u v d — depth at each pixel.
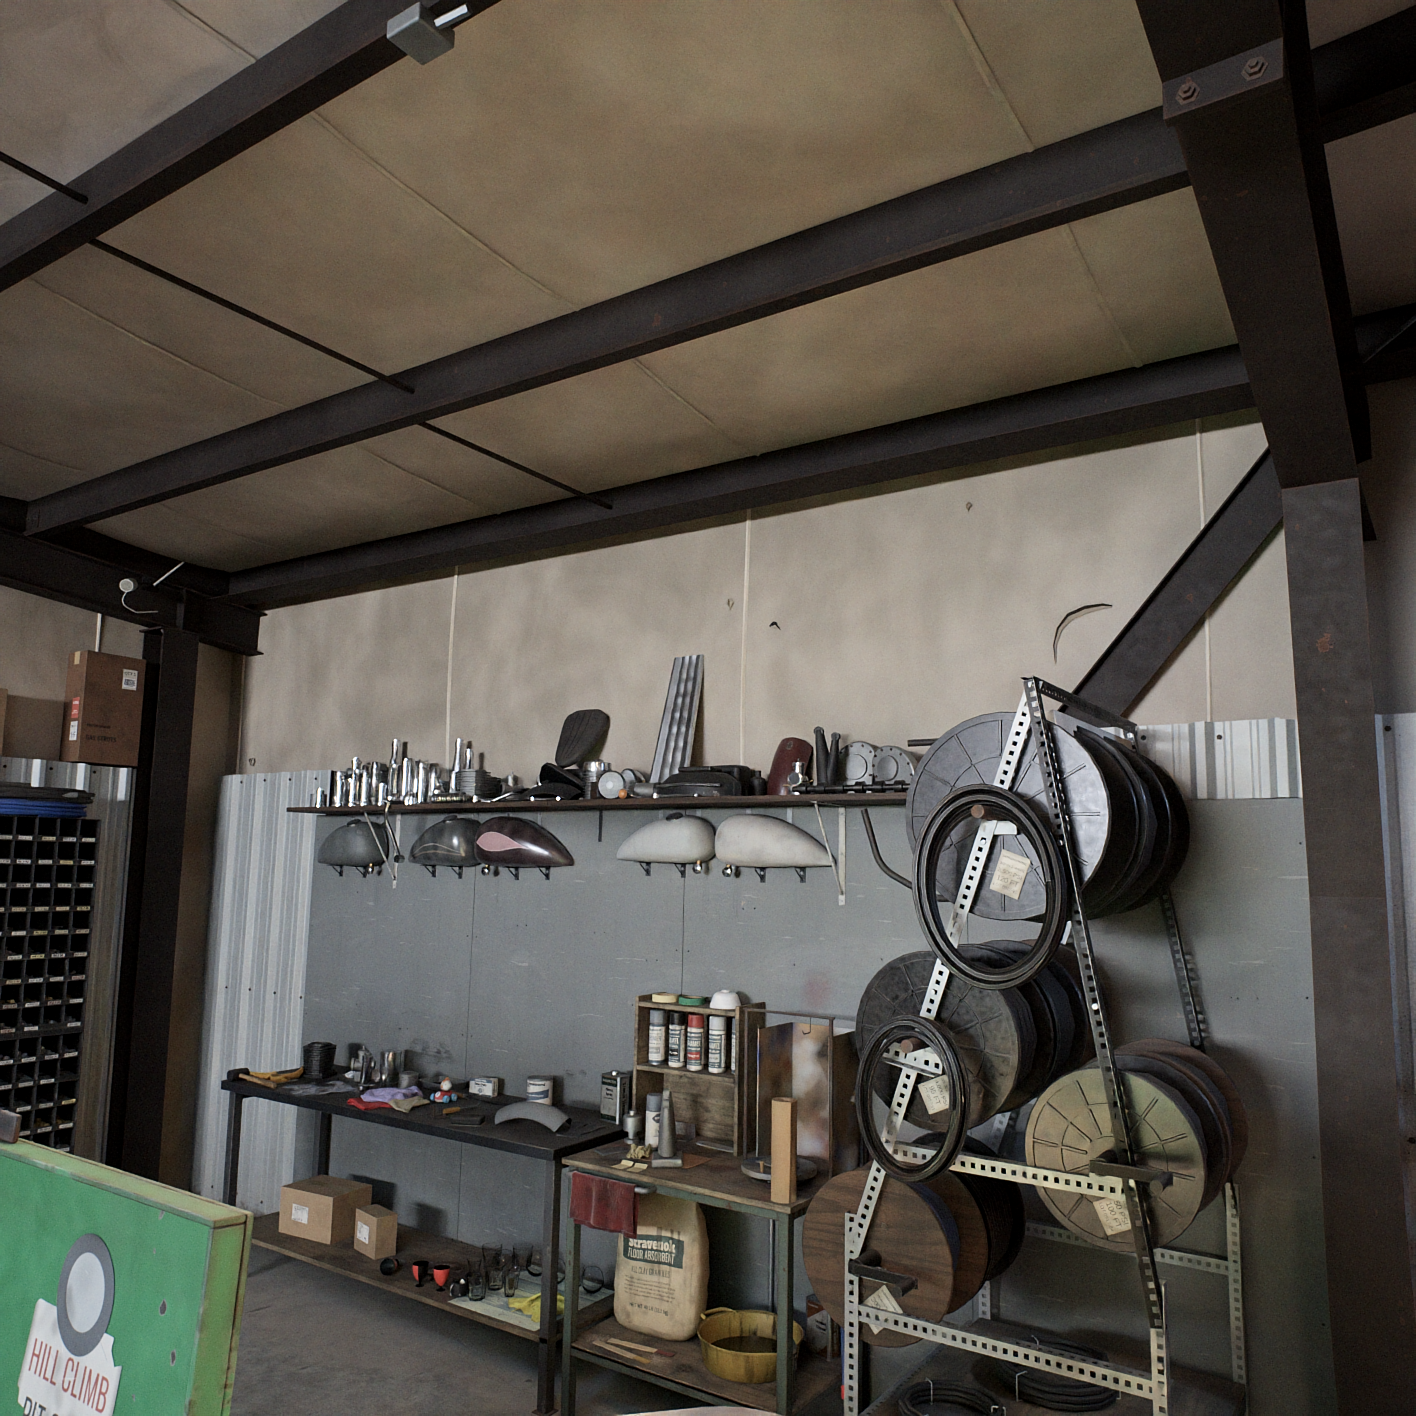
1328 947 2.964
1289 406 2.646
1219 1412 2.992
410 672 5.960
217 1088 6.264
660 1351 3.844
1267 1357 3.207
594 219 3.184
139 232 3.405
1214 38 1.798
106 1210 0.748
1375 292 3.276
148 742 6.330
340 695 6.267
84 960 5.643
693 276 3.423
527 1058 4.921
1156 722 3.777
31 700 5.926
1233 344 3.619
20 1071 5.481
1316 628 2.950
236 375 4.257
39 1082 5.388
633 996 4.631
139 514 5.804
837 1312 2.907
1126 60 2.509
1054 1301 3.554
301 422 4.506
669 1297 3.932
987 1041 2.763
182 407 4.545
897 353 3.741
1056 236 3.121
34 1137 5.533
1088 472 4.003
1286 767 3.379
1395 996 3.177
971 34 2.462
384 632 6.121
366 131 2.906
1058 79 2.576
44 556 5.784
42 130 3.008
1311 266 2.227
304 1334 4.590
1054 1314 3.549
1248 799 3.401
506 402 4.285
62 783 5.897
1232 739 3.499
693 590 4.948
